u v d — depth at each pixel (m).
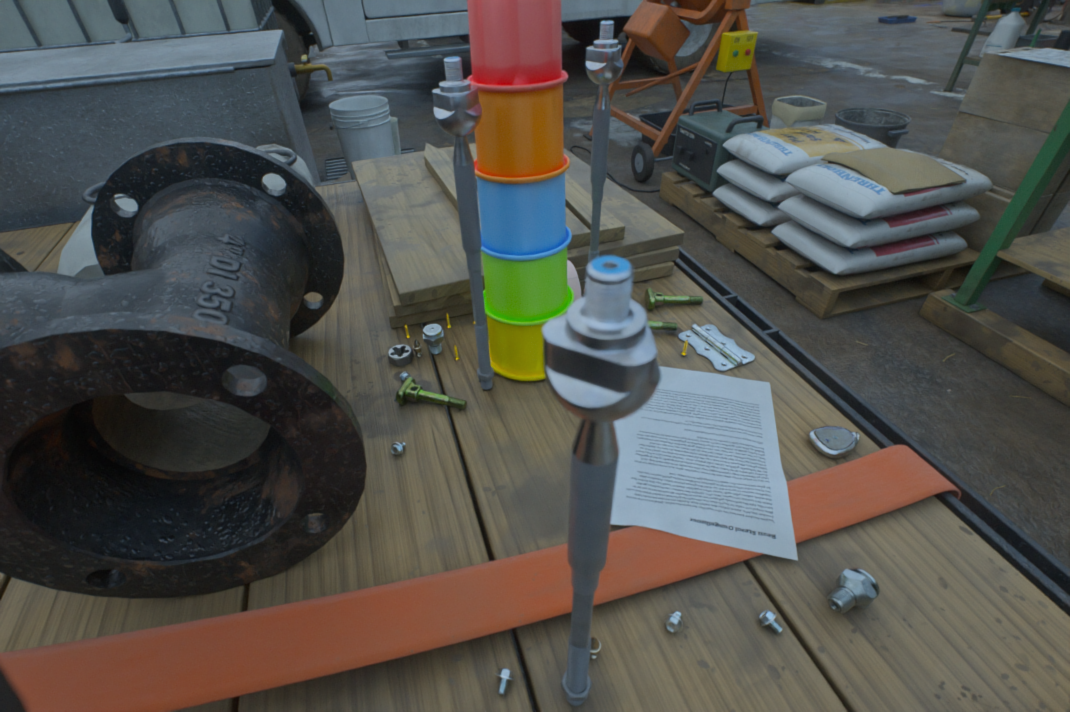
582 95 4.503
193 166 0.492
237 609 0.381
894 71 4.704
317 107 4.568
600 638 0.355
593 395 0.145
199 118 0.945
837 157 1.859
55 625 0.377
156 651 0.307
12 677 0.284
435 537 0.419
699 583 0.381
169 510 0.374
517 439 0.496
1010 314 1.854
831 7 8.054
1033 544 0.420
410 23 4.202
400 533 0.423
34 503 0.310
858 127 2.358
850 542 0.402
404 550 0.411
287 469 0.369
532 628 0.362
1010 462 1.363
